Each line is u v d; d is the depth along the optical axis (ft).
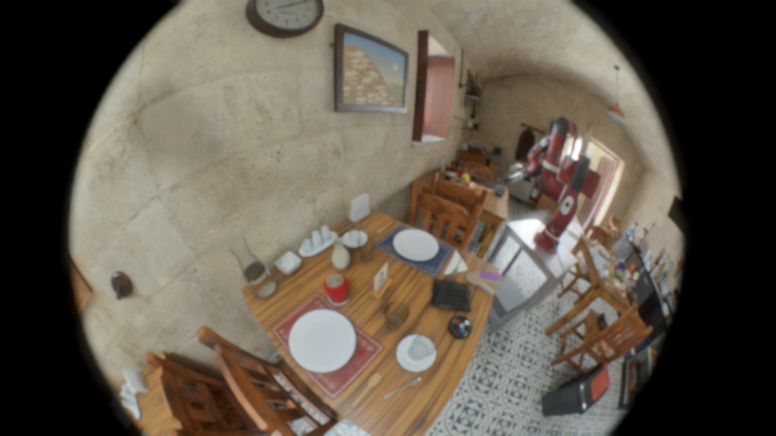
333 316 1.637
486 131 9.230
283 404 2.213
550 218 2.287
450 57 3.296
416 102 3.283
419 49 2.373
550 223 2.270
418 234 2.703
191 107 0.643
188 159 0.874
